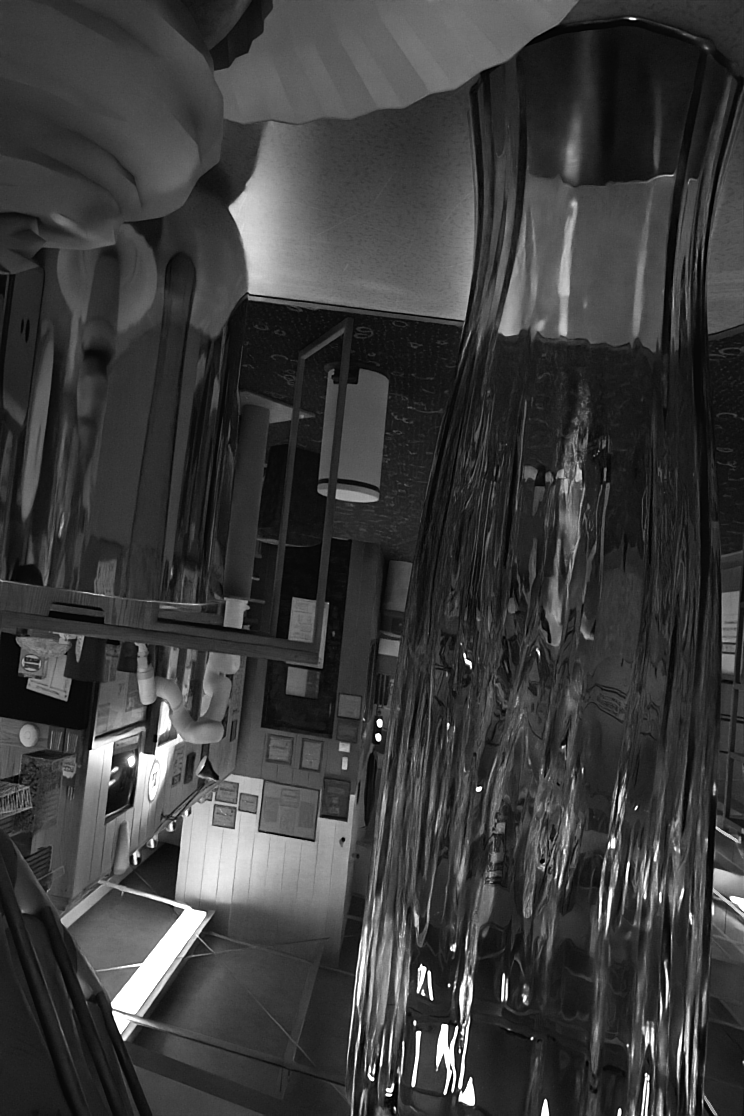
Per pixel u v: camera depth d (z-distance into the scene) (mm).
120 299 231
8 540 225
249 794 10278
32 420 227
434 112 213
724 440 3596
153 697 3742
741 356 2635
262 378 3718
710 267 273
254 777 10301
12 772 5416
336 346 3130
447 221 268
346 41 173
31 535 225
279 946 10148
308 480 5194
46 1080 99
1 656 5368
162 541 240
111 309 230
